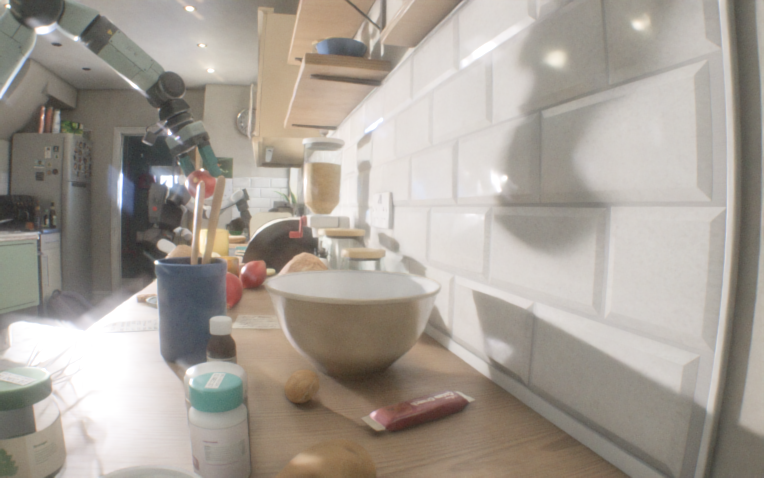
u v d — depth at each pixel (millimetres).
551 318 433
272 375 541
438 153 732
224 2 2532
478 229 594
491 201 566
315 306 480
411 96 874
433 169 753
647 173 314
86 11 731
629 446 317
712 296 257
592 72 372
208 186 939
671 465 274
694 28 262
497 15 534
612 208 357
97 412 389
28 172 3591
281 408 447
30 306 784
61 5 690
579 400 381
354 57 993
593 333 371
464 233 636
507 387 503
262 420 416
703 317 261
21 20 653
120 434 354
